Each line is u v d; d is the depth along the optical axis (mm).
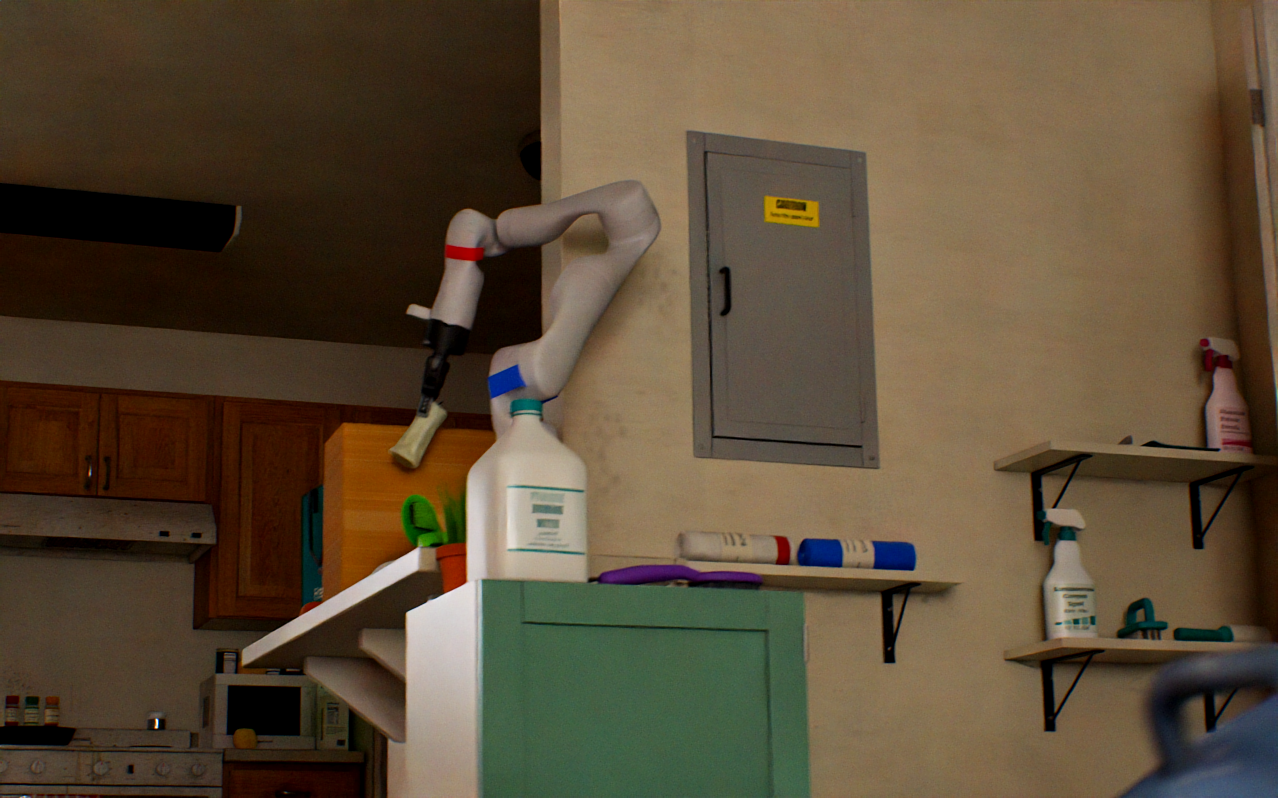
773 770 2865
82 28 5068
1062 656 3983
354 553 3789
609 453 3821
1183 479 4221
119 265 6921
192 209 6313
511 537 2843
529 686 2776
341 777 6936
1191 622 4187
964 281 4168
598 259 3489
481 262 6958
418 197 6317
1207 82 4494
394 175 6125
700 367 3918
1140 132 4402
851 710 3882
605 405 3839
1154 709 636
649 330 3902
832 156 4117
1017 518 4095
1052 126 4324
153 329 7659
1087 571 3976
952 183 4207
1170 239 4370
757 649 2903
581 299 3417
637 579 2931
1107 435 4210
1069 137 4334
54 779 6579
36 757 6574
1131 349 4275
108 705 7319
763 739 2878
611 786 2787
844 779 3848
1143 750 4085
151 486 7198
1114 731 4071
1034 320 4207
